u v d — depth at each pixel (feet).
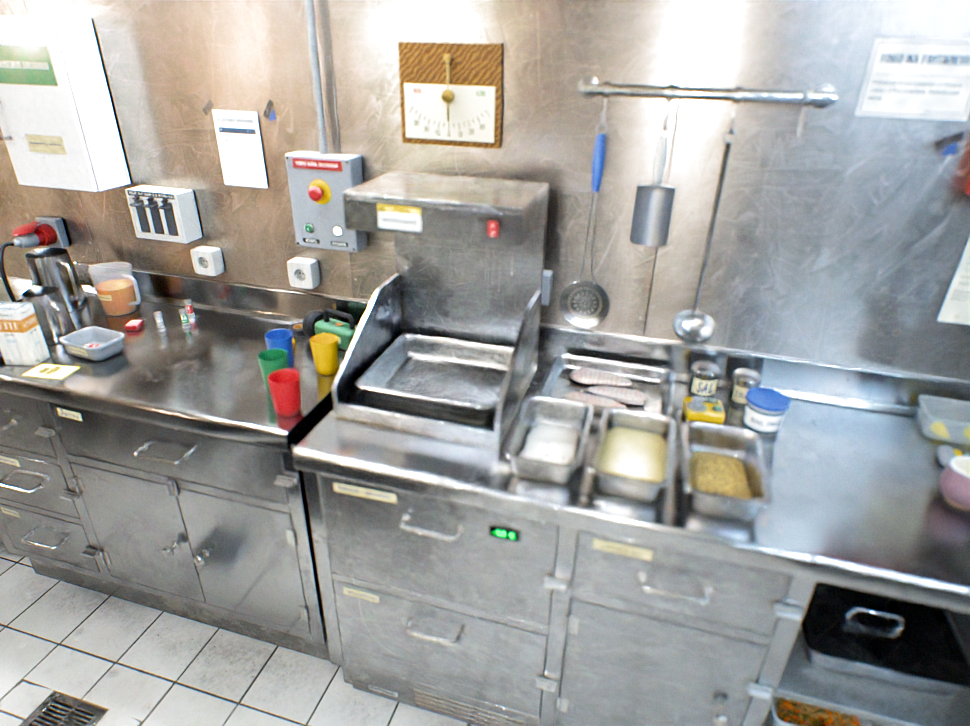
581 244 5.348
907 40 4.090
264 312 6.590
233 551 5.632
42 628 6.538
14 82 5.740
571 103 4.872
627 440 4.532
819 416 5.030
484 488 4.142
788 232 4.838
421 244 5.376
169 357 5.735
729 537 3.770
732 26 4.348
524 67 4.853
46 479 5.990
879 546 3.726
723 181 4.593
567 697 4.939
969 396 4.916
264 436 4.730
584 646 4.624
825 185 4.619
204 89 5.726
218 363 5.648
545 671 4.876
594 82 4.752
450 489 4.201
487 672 5.091
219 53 5.530
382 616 5.162
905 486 4.243
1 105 5.902
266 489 5.121
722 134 4.666
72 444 5.616
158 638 6.457
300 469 4.952
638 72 4.645
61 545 6.448
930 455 4.574
